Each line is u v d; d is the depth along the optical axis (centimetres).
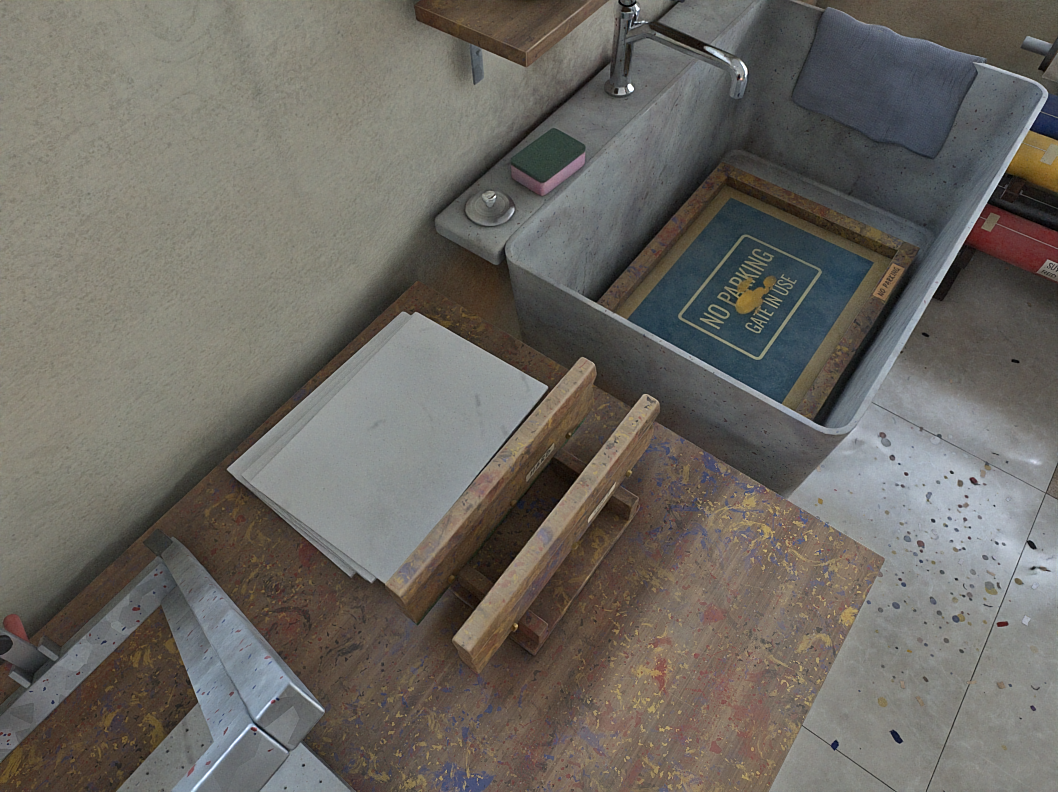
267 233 75.9
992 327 191.2
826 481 168.1
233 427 87.5
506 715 68.6
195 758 64.8
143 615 63.9
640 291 125.4
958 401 179.1
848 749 137.8
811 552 76.6
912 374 183.7
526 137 105.3
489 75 93.4
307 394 88.8
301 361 91.8
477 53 85.8
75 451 70.0
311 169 76.3
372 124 80.4
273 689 29.2
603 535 76.9
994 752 137.0
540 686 70.0
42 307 59.7
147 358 71.3
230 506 80.9
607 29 112.1
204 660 44.1
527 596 66.0
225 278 74.3
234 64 62.7
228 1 59.3
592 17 106.7
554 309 94.3
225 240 71.8
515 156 98.1
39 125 52.4
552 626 71.9
